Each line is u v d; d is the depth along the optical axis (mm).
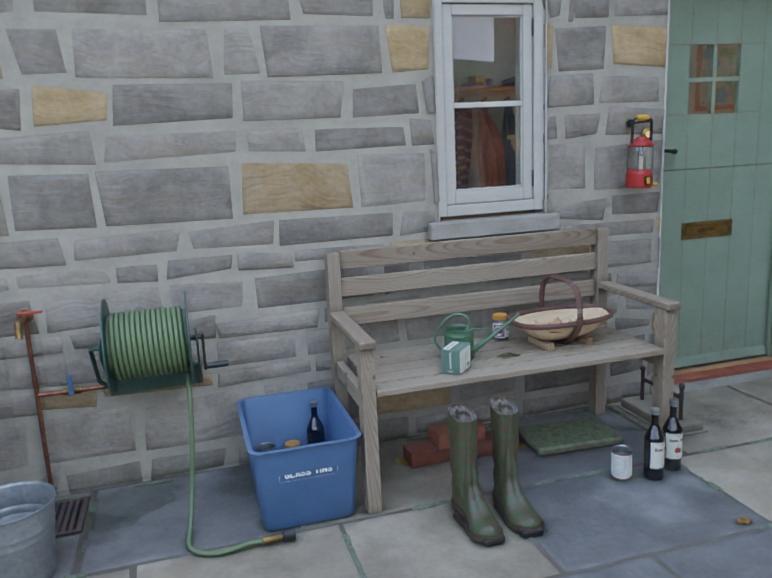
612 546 2199
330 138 2743
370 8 2696
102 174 2532
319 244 2814
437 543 2256
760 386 3465
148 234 2617
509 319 2744
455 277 2884
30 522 2053
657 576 2044
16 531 2028
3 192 2458
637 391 3394
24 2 2370
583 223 3142
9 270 2509
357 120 2765
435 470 2748
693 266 3651
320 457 2349
